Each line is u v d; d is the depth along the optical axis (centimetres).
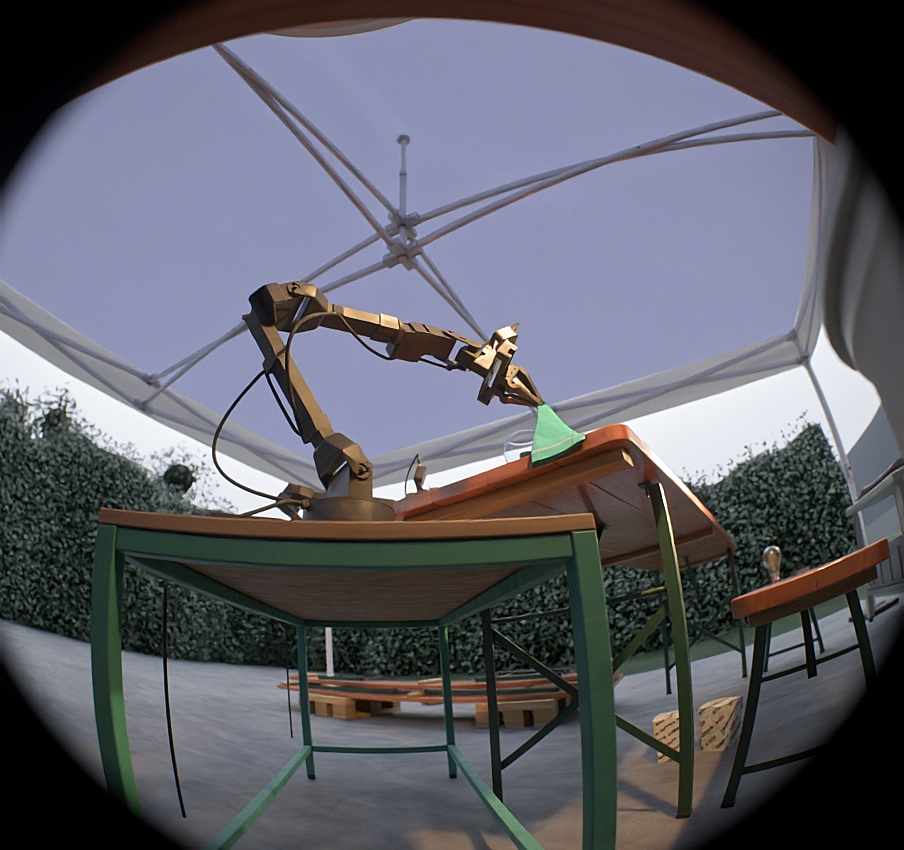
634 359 291.2
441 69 158.4
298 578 54.3
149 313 223.4
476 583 63.1
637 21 15.1
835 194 8.9
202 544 34.1
